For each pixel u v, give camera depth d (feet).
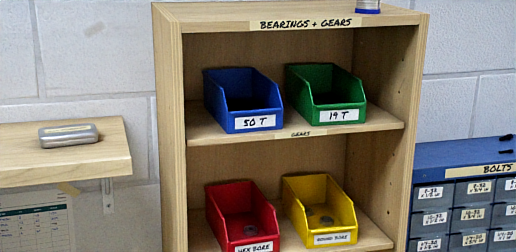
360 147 4.258
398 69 3.647
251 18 3.150
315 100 4.006
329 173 4.547
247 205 4.212
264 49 4.076
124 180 4.117
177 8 3.495
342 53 4.256
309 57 4.192
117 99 3.928
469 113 4.775
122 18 3.771
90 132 3.394
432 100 4.637
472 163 4.310
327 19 3.211
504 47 4.666
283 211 4.255
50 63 3.737
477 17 4.513
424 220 4.333
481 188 4.385
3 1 3.558
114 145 3.396
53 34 3.689
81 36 3.737
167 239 3.925
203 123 3.518
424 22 3.389
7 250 4.026
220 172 4.278
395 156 3.767
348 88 3.775
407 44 3.524
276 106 3.481
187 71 3.969
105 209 4.115
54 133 3.366
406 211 3.781
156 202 4.239
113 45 3.808
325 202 4.371
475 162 4.327
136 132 4.032
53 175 3.021
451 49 4.538
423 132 4.708
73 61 3.771
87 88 3.847
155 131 4.069
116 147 3.365
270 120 3.390
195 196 4.281
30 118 3.808
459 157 4.417
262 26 3.118
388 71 3.770
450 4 4.413
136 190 4.166
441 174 4.260
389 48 3.737
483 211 4.459
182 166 3.242
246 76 3.900
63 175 3.036
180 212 3.327
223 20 3.062
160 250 4.370
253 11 3.430
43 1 3.616
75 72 3.795
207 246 3.772
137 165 4.109
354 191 4.422
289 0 4.010
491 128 4.882
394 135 3.758
